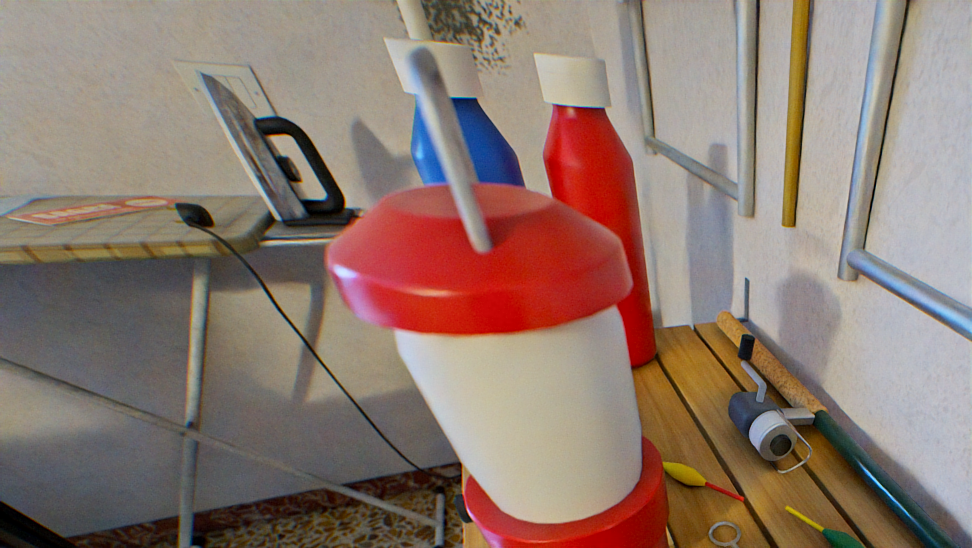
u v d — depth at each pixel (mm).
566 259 166
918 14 305
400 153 1044
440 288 147
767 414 426
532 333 175
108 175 893
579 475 225
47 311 974
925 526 376
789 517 400
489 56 1004
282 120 804
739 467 444
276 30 866
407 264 148
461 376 176
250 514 1413
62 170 867
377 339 1262
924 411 405
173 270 1013
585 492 236
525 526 242
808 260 504
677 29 640
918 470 434
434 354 173
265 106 914
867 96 334
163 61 836
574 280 166
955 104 299
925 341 381
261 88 899
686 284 927
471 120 374
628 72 887
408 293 147
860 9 347
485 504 251
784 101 464
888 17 302
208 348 1124
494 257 154
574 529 243
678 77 682
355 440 1411
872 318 434
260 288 1093
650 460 290
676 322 1079
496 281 152
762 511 403
